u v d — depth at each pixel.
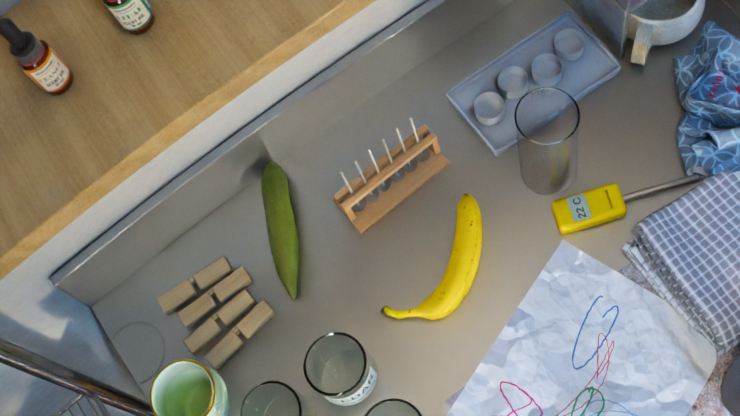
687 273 0.960
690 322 0.998
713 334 0.963
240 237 1.060
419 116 1.082
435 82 1.090
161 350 1.037
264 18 0.623
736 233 0.974
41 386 1.145
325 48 0.972
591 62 1.086
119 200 0.948
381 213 1.052
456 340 1.031
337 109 1.061
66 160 0.607
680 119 1.074
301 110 1.013
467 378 1.023
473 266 1.019
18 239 0.598
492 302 1.038
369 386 0.989
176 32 0.624
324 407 1.020
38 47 0.570
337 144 1.078
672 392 1.012
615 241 1.047
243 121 0.985
